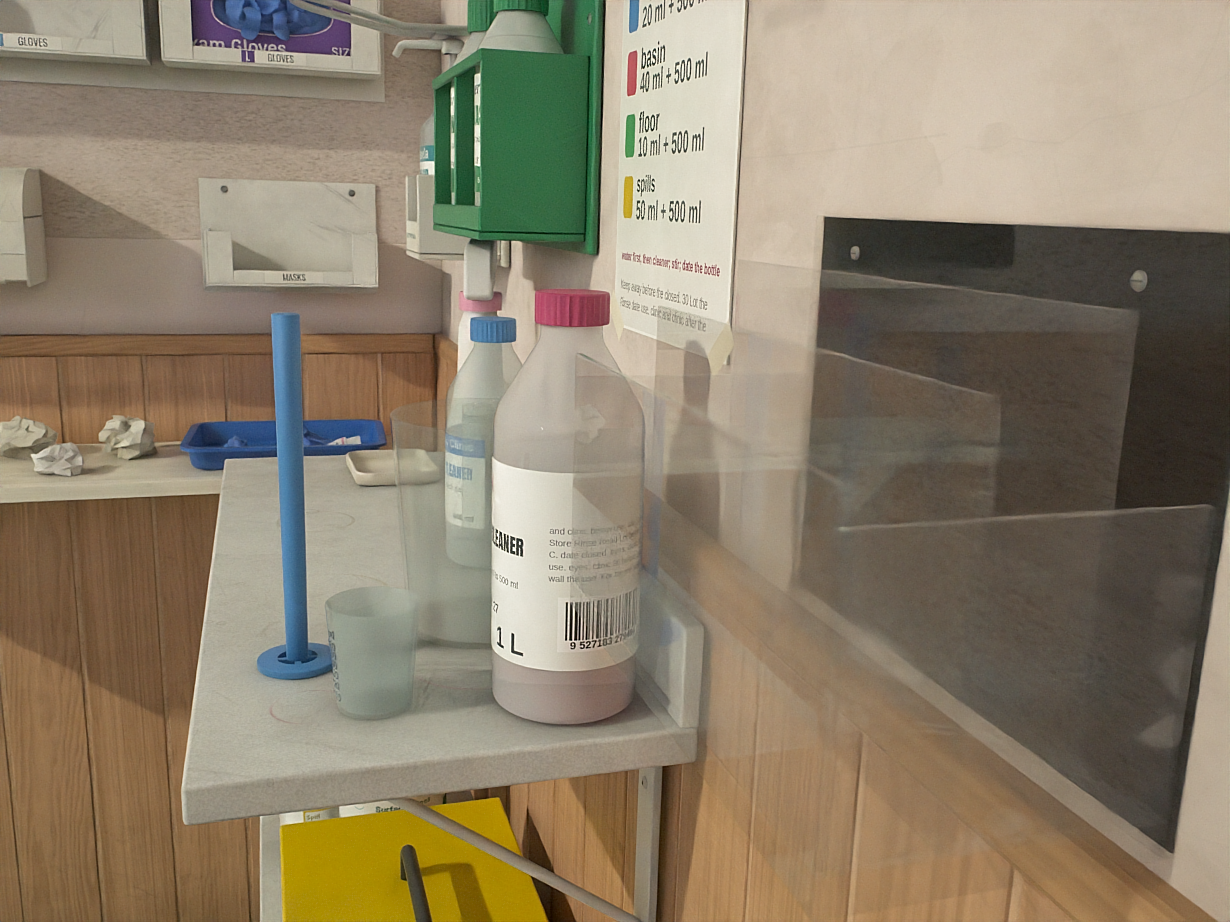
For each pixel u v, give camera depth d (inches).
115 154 55.14
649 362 28.57
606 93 31.21
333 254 59.07
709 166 24.01
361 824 40.43
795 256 20.52
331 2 40.59
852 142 18.40
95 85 54.09
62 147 54.39
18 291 55.14
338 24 54.25
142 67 54.51
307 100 57.19
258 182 57.21
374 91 57.90
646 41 27.56
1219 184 11.39
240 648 28.02
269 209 57.65
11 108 53.39
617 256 30.47
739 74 22.38
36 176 53.39
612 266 31.28
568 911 37.58
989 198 15.00
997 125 14.78
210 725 23.91
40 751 60.05
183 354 57.78
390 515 40.22
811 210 19.86
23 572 57.81
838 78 18.76
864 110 18.00
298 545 26.30
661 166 26.87
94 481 49.83
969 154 15.38
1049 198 13.86
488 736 23.81
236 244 57.55
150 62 54.16
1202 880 11.95
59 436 56.89
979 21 15.06
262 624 29.63
